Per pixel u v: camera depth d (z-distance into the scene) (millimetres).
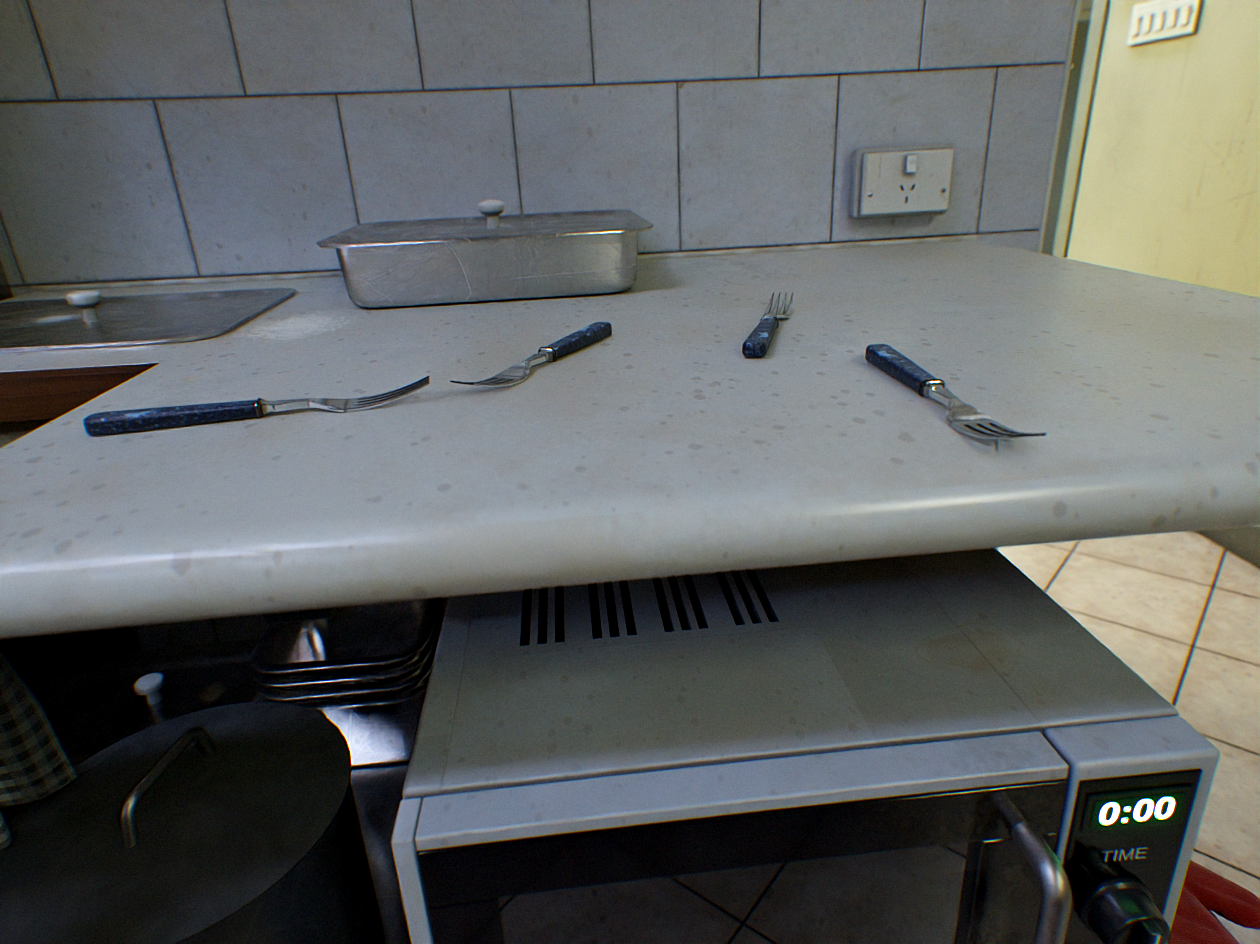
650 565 334
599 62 955
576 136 983
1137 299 666
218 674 906
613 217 927
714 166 1012
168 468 393
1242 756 1416
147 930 460
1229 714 1515
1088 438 378
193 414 451
